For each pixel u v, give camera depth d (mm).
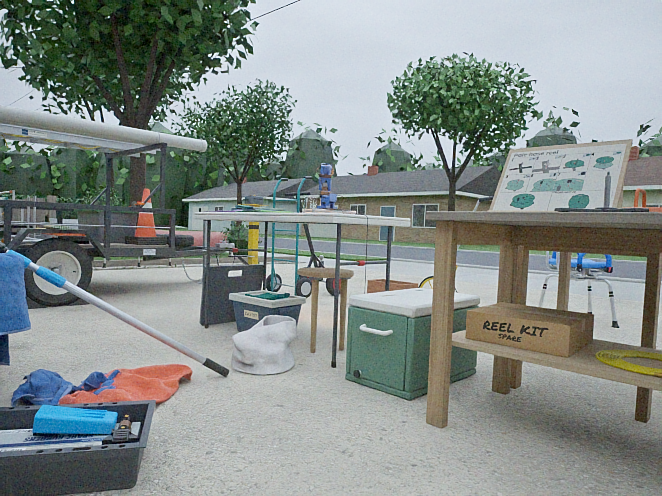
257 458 1361
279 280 4777
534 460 1406
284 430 1557
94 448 1119
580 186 1695
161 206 4253
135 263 6859
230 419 1628
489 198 3553
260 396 1861
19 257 1504
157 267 6841
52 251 3512
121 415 1395
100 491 1157
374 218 2356
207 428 1548
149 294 4354
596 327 3555
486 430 1614
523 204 1798
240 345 2130
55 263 3597
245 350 2123
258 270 3335
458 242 1643
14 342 2499
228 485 1212
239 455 1374
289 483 1234
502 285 1988
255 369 2130
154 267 6808
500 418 1724
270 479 1250
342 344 2623
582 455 1447
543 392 2028
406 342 1882
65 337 2653
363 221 2295
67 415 1273
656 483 1288
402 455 1413
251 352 2124
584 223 1289
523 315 1603
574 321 1522
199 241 9255
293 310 2847
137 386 1781
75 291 1764
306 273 2499
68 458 1096
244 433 1522
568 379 2225
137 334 2797
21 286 1490
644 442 1552
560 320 1531
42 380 1639
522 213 1376
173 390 1834
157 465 1296
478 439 1541
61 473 1122
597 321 3815
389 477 1283
